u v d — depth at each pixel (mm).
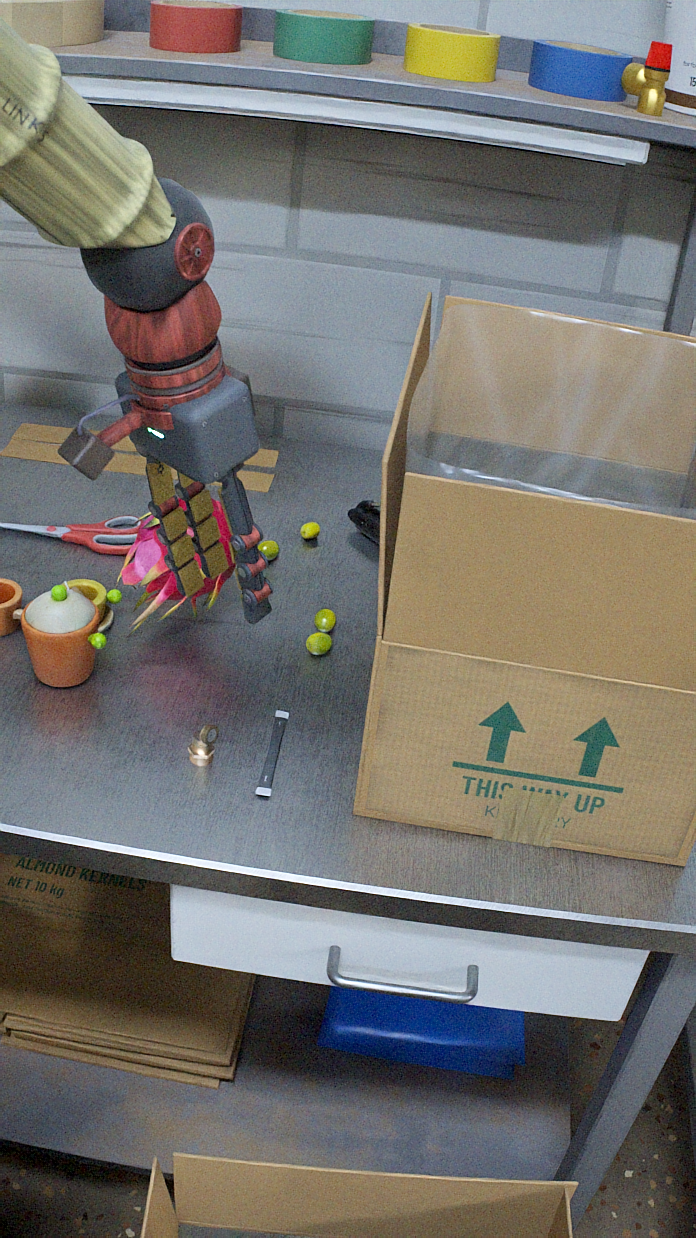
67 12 1067
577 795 889
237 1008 1359
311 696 1062
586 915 865
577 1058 1650
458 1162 1263
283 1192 1000
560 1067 1389
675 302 1330
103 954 1395
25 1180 1388
